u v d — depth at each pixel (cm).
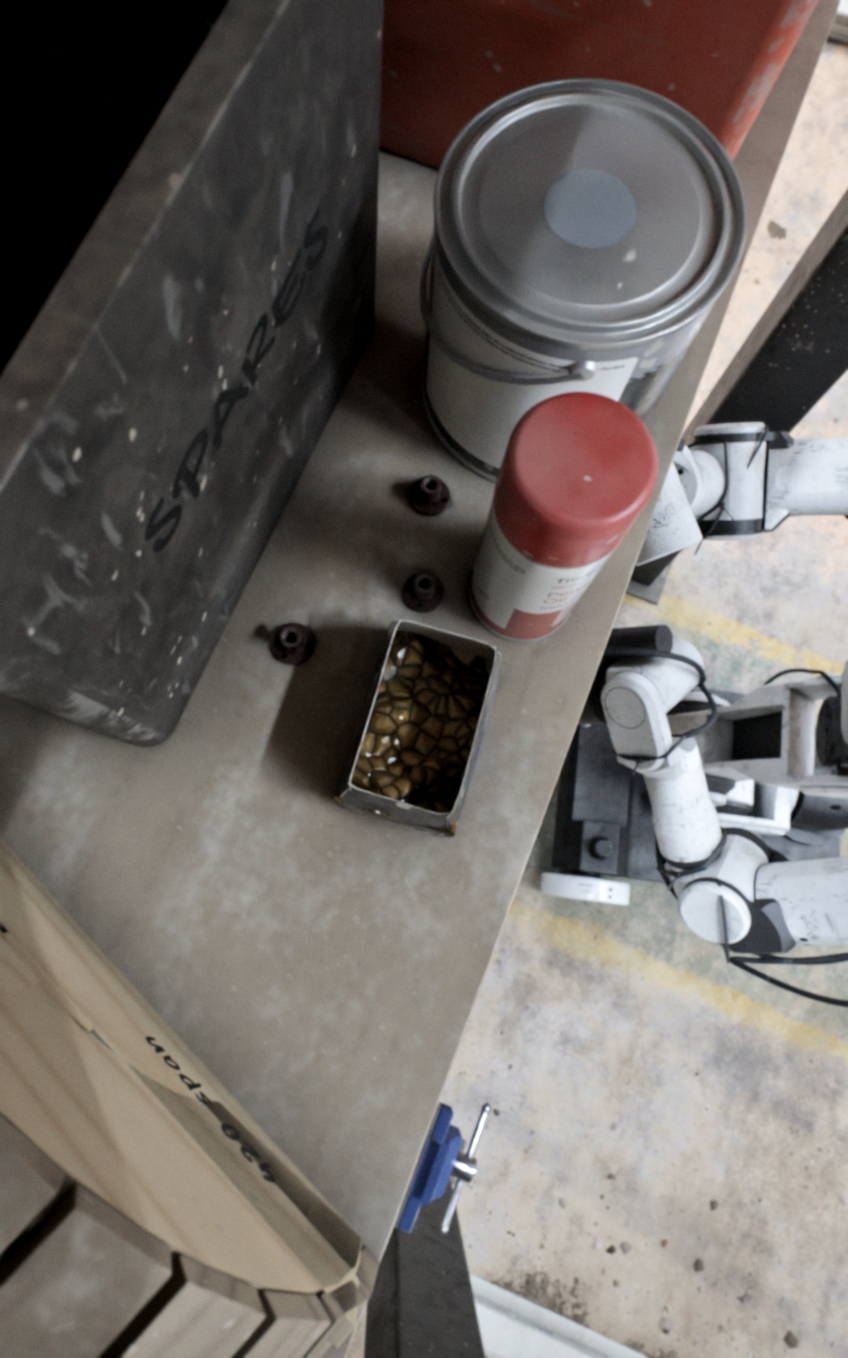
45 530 26.5
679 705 150.6
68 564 28.8
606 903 204.6
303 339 42.8
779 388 134.2
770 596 223.4
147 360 28.3
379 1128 45.2
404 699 48.8
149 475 32.1
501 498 37.6
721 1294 185.7
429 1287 122.7
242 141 28.3
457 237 39.9
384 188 59.0
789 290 123.1
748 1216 189.3
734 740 144.0
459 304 41.1
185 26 41.3
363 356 55.9
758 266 246.9
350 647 51.3
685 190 40.8
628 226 40.3
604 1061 196.4
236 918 47.6
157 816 48.8
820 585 224.3
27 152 47.8
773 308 129.9
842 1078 196.2
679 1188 190.4
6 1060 30.2
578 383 41.9
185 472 35.2
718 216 40.6
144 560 35.0
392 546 52.8
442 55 50.6
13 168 47.3
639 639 90.8
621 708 90.9
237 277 32.3
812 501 95.6
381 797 44.0
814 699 134.6
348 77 34.6
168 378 30.3
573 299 39.3
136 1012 43.8
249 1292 31.0
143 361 28.0
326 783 49.4
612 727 92.8
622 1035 197.7
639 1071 196.0
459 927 47.6
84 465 27.1
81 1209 26.9
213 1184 35.4
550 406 35.7
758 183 59.5
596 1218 188.8
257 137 29.2
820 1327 184.6
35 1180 26.4
